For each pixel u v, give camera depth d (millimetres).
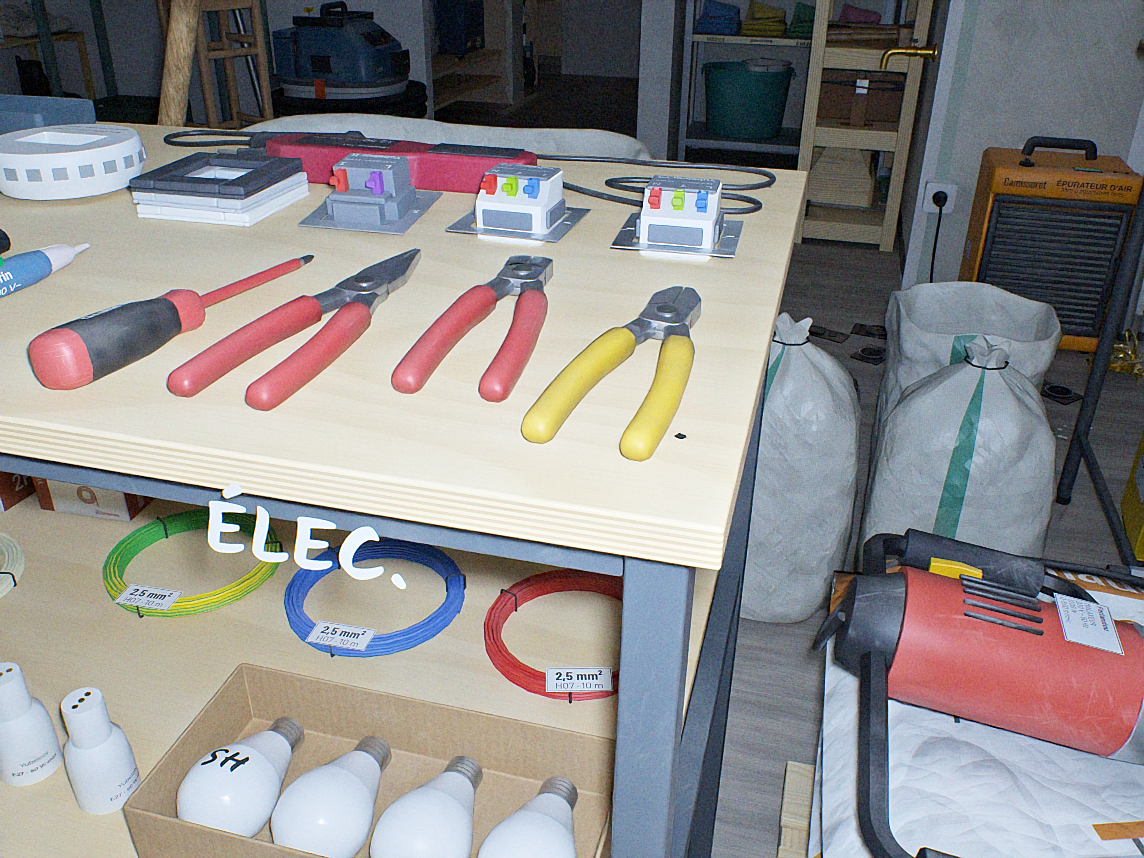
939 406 1298
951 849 599
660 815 425
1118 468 1925
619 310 503
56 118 853
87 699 625
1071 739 625
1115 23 2372
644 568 367
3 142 671
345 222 615
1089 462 1651
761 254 587
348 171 616
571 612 839
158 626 814
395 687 756
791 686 1376
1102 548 1682
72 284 528
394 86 3681
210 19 3705
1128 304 2443
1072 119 2493
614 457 371
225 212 620
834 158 3218
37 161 640
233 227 622
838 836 671
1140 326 2437
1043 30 2419
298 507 403
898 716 705
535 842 560
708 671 794
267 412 399
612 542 344
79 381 404
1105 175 2217
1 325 476
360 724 693
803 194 736
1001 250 2343
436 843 566
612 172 760
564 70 6220
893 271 2946
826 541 1399
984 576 801
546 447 377
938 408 1298
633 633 382
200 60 3251
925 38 2808
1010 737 673
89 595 849
